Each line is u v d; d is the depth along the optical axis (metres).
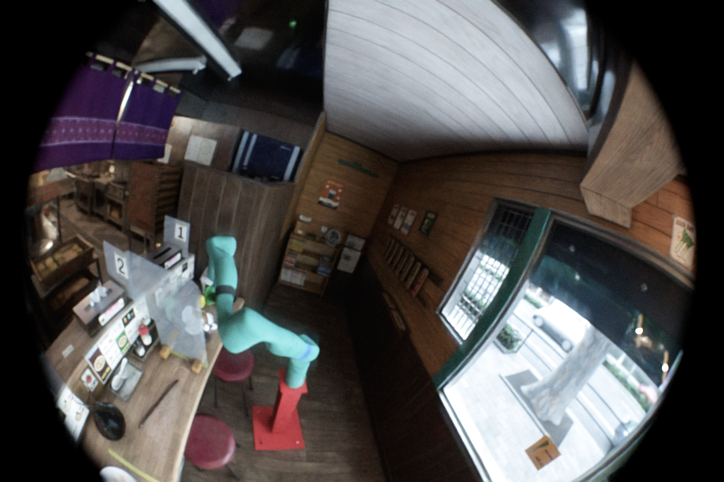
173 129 1.383
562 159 0.574
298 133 2.435
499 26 0.214
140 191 1.216
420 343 1.312
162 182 1.326
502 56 0.335
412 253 1.798
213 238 0.511
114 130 0.404
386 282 2.150
